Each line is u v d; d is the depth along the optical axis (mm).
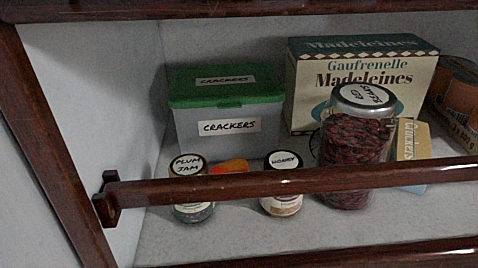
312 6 199
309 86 629
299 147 660
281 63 805
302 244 454
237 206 519
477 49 839
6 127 234
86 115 312
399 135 591
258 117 561
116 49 416
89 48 330
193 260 433
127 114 447
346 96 430
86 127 311
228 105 522
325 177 343
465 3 208
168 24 721
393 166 354
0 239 221
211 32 741
